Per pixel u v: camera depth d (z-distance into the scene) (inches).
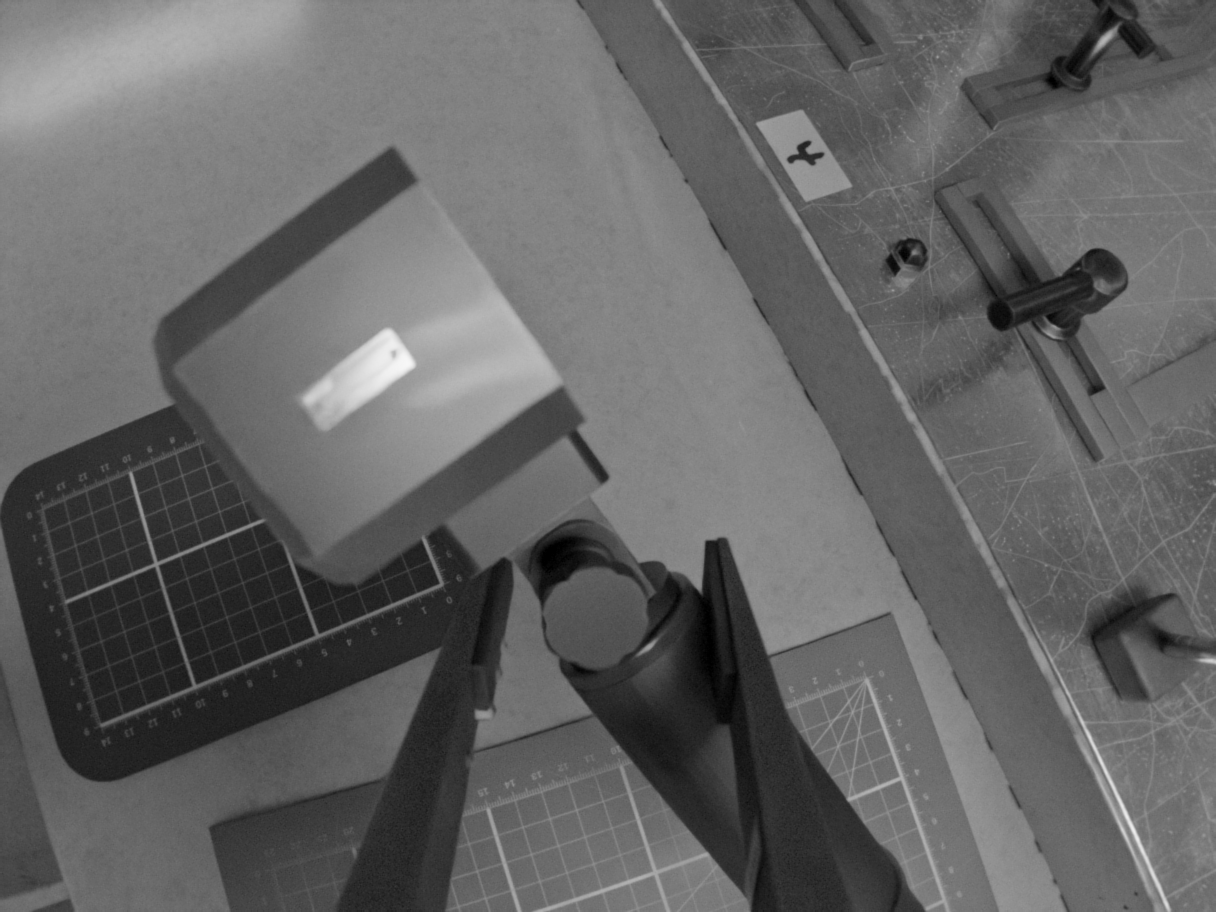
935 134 13.01
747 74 13.01
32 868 22.58
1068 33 14.24
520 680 12.08
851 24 13.63
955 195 12.34
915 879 11.56
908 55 13.53
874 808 11.85
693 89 13.35
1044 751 10.97
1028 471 11.27
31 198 13.81
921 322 11.84
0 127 14.24
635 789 11.66
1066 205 12.85
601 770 11.70
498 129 15.05
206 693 11.49
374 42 15.48
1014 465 11.28
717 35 13.22
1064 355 11.64
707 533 13.03
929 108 13.18
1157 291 12.52
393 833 3.48
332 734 11.58
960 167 12.84
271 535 12.30
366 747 11.58
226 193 14.15
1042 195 12.86
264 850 10.90
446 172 14.65
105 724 11.18
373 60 15.34
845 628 12.75
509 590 5.59
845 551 13.14
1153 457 11.55
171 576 11.95
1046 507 11.13
